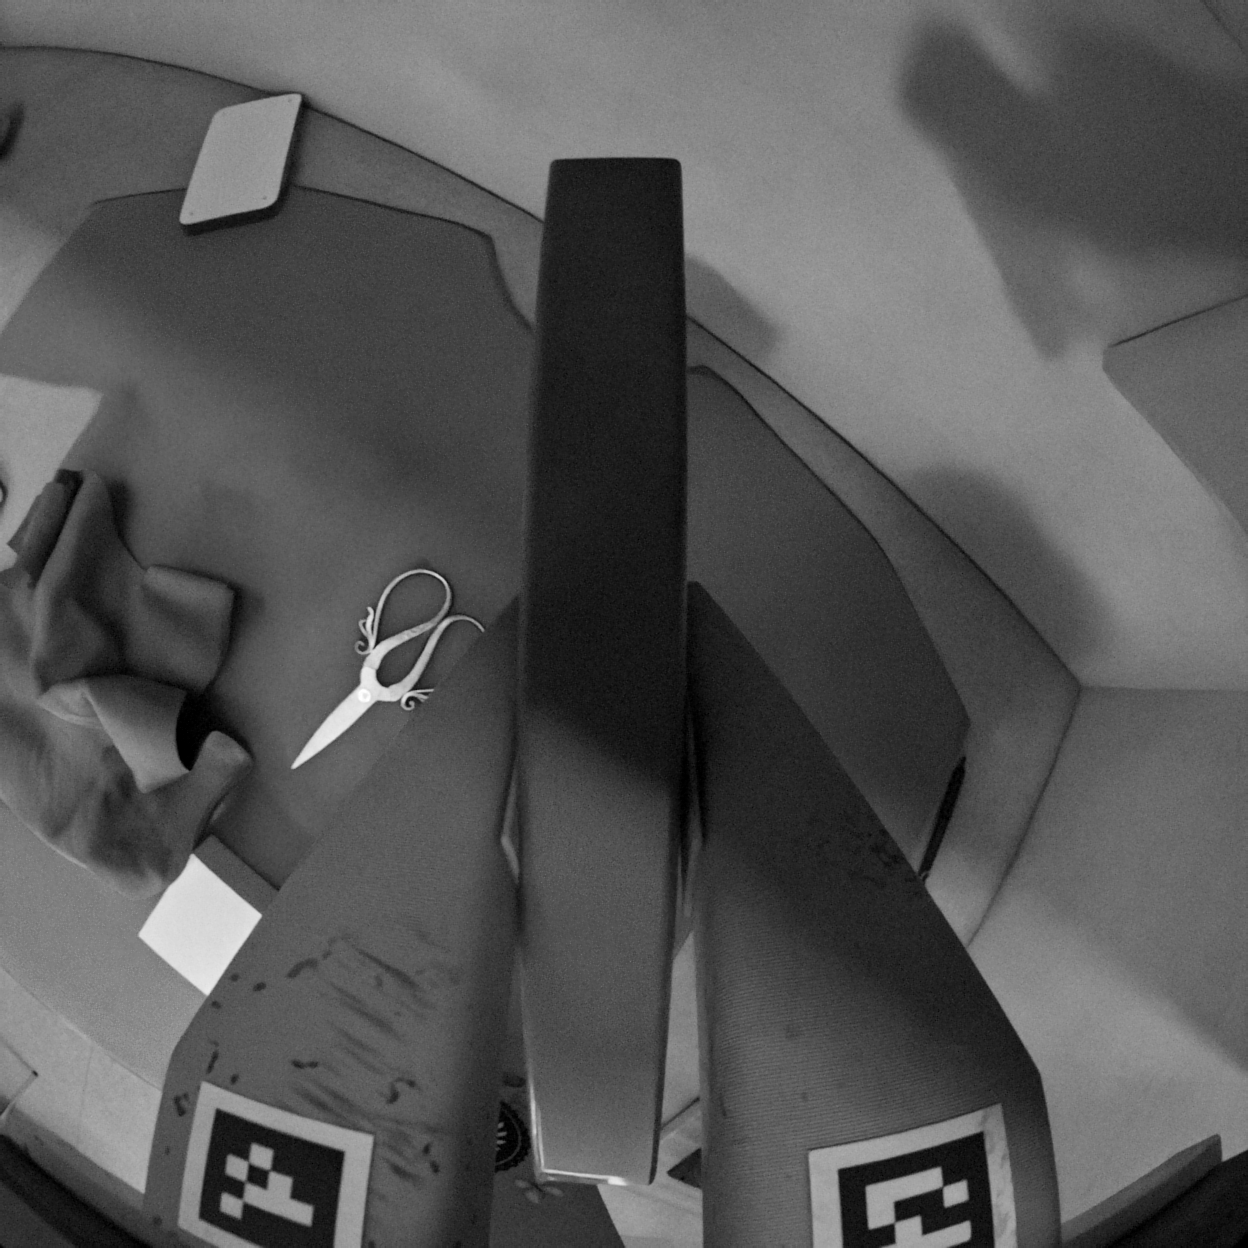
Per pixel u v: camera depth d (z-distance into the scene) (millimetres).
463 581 359
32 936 253
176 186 306
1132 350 203
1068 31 97
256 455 327
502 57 250
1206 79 65
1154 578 331
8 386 268
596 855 70
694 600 106
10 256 257
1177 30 55
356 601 342
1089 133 135
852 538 433
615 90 250
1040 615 473
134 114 285
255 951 51
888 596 440
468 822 68
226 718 317
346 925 55
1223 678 342
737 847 64
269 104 311
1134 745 425
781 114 223
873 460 443
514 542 368
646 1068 69
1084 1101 258
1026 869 467
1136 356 199
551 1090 69
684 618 72
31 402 277
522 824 71
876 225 257
